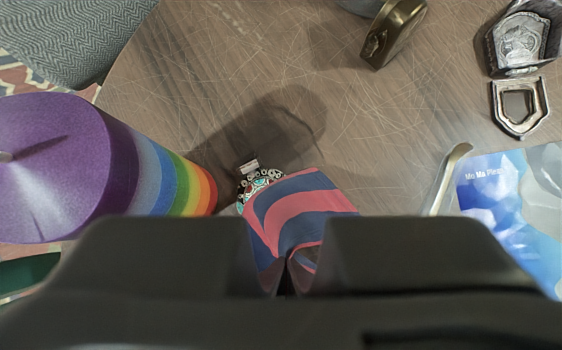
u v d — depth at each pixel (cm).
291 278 9.5
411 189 23.8
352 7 26.4
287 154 24.8
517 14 24.8
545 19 24.6
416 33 25.7
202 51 26.6
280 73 25.8
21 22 37.4
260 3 27.0
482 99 24.5
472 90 24.6
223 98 25.8
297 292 7.6
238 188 24.1
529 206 23.0
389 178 24.0
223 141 25.3
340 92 25.3
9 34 37.6
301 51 26.0
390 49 22.0
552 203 22.9
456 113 24.4
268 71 25.9
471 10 25.7
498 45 24.5
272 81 25.8
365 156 24.4
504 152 23.7
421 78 25.1
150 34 27.2
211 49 26.6
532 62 23.4
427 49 25.4
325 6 26.5
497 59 23.6
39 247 100.5
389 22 20.3
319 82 25.5
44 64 39.3
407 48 25.5
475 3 25.8
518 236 22.7
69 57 39.7
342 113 25.0
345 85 25.3
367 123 24.8
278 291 8.5
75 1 37.6
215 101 25.8
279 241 15.5
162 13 27.5
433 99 24.7
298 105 25.3
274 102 25.5
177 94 26.1
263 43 26.3
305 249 23.6
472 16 25.6
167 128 25.7
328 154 24.6
